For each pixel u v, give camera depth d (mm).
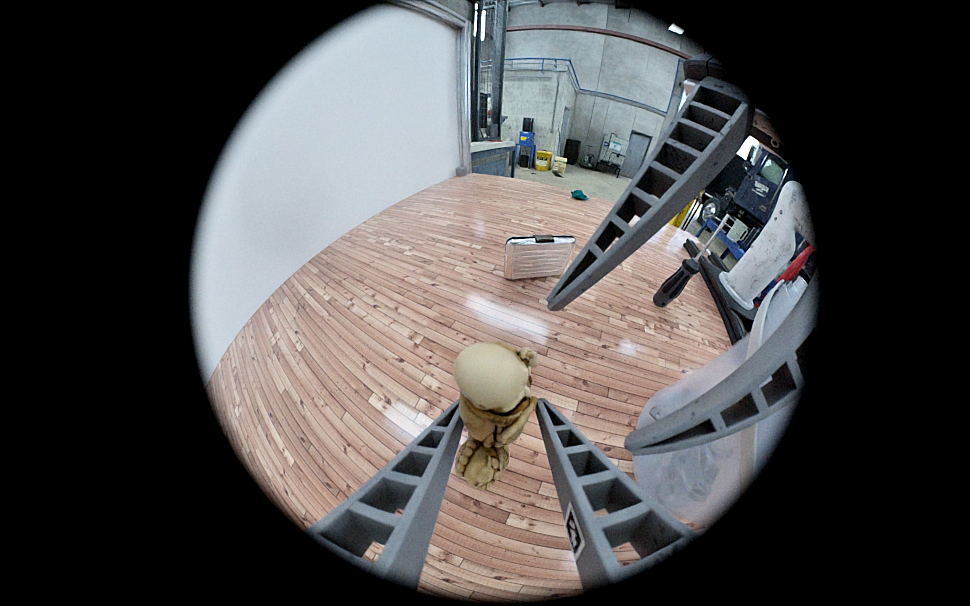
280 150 150
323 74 124
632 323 241
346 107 223
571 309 255
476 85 833
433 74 355
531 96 3616
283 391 129
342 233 372
